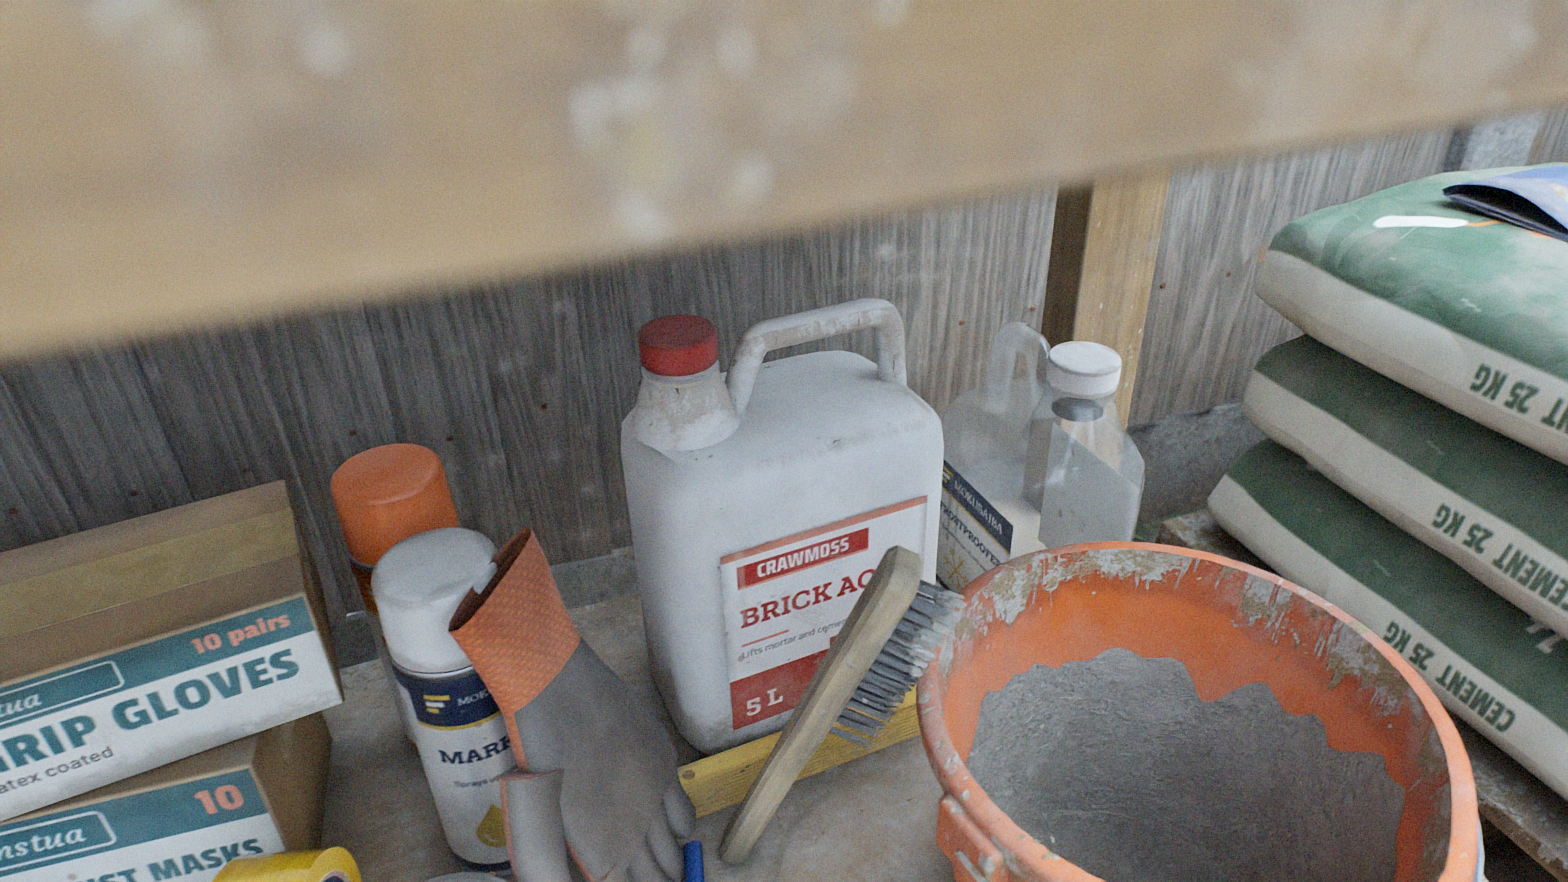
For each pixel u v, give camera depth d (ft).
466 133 0.224
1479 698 2.443
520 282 2.733
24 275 0.207
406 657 1.658
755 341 1.886
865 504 1.947
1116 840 1.945
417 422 2.831
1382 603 2.673
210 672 1.658
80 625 1.616
